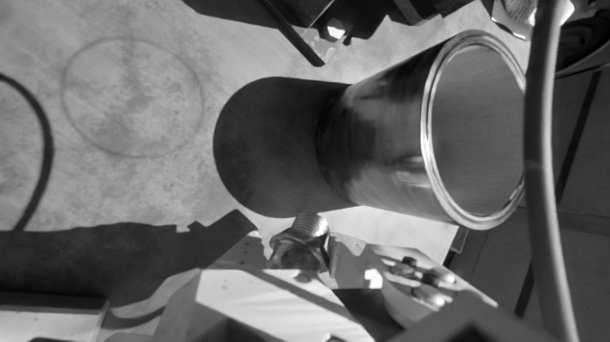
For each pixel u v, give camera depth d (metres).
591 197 1.041
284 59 0.171
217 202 0.153
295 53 0.175
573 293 0.914
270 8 0.161
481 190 0.151
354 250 0.100
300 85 0.177
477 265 1.214
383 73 0.141
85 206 0.125
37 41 0.116
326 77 0.186
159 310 0.139
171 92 0.141
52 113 0.119
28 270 0.116
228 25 0.155
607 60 1.341
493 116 0.156
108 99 0.128
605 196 1.013
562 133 1.286
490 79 0.145
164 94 0.139
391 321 0.052
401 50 0.221
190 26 0.145
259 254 0.086
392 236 0.218
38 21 0.116
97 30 0.126
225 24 0.154
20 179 0.114
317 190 0.184
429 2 0.164
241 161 0.159
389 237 0.216
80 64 0.123
